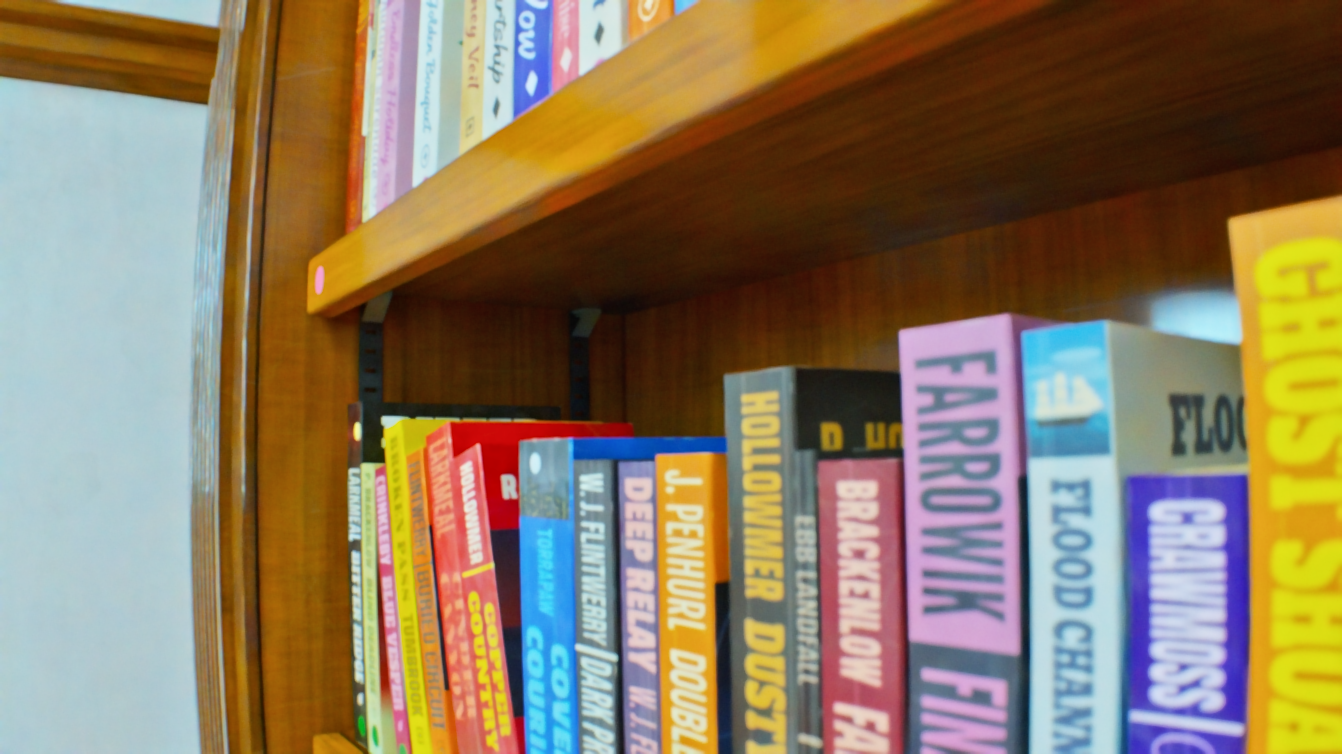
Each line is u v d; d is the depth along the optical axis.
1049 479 0.189
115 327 0.656
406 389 0.616
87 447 0.635
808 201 0.409
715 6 0.251
